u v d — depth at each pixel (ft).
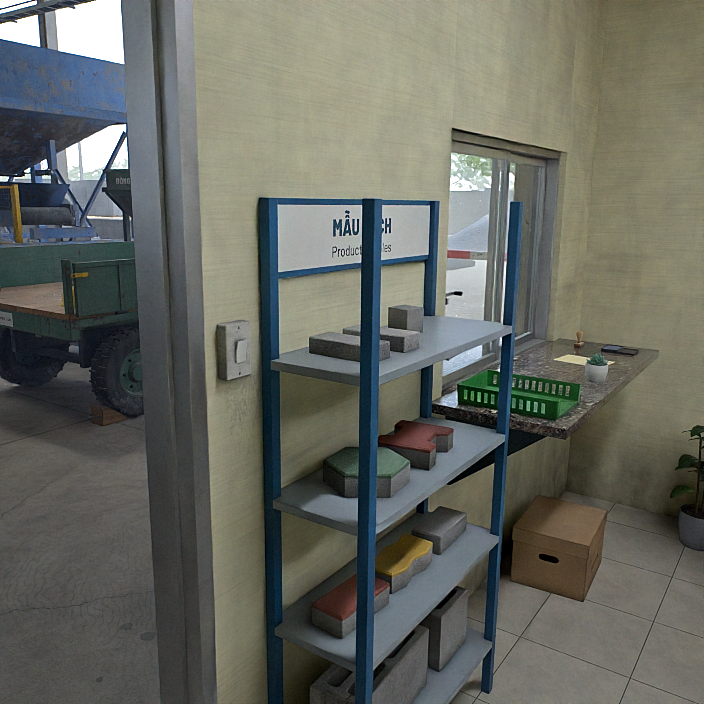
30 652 8.083
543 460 11.390
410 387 7.128
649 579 9.825
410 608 5.796
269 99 4.807
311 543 5.977
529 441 7.385
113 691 7.459
